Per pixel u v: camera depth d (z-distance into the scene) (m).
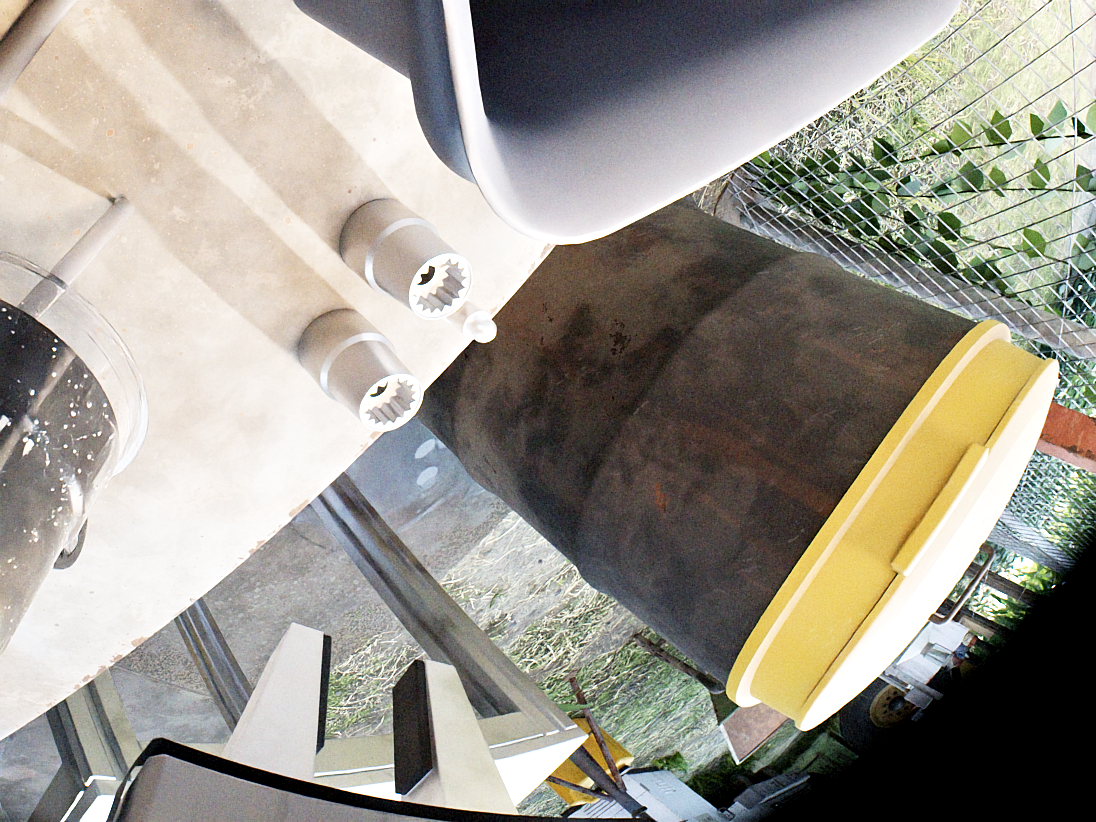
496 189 0.138
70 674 0.262
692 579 0.672
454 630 0.578
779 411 0.711
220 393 0.279
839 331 0.760
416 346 0.314
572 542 0.857
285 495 0.297
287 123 0.277
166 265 0.264
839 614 0.510
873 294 0.818
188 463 0.276
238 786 0.054
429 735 0.093
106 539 0.265
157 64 0.255
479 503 1.562
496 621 1.695
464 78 0.132
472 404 1.072
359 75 0.286
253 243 0.277
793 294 0.853
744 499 0.668
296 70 0.276
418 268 0.254
